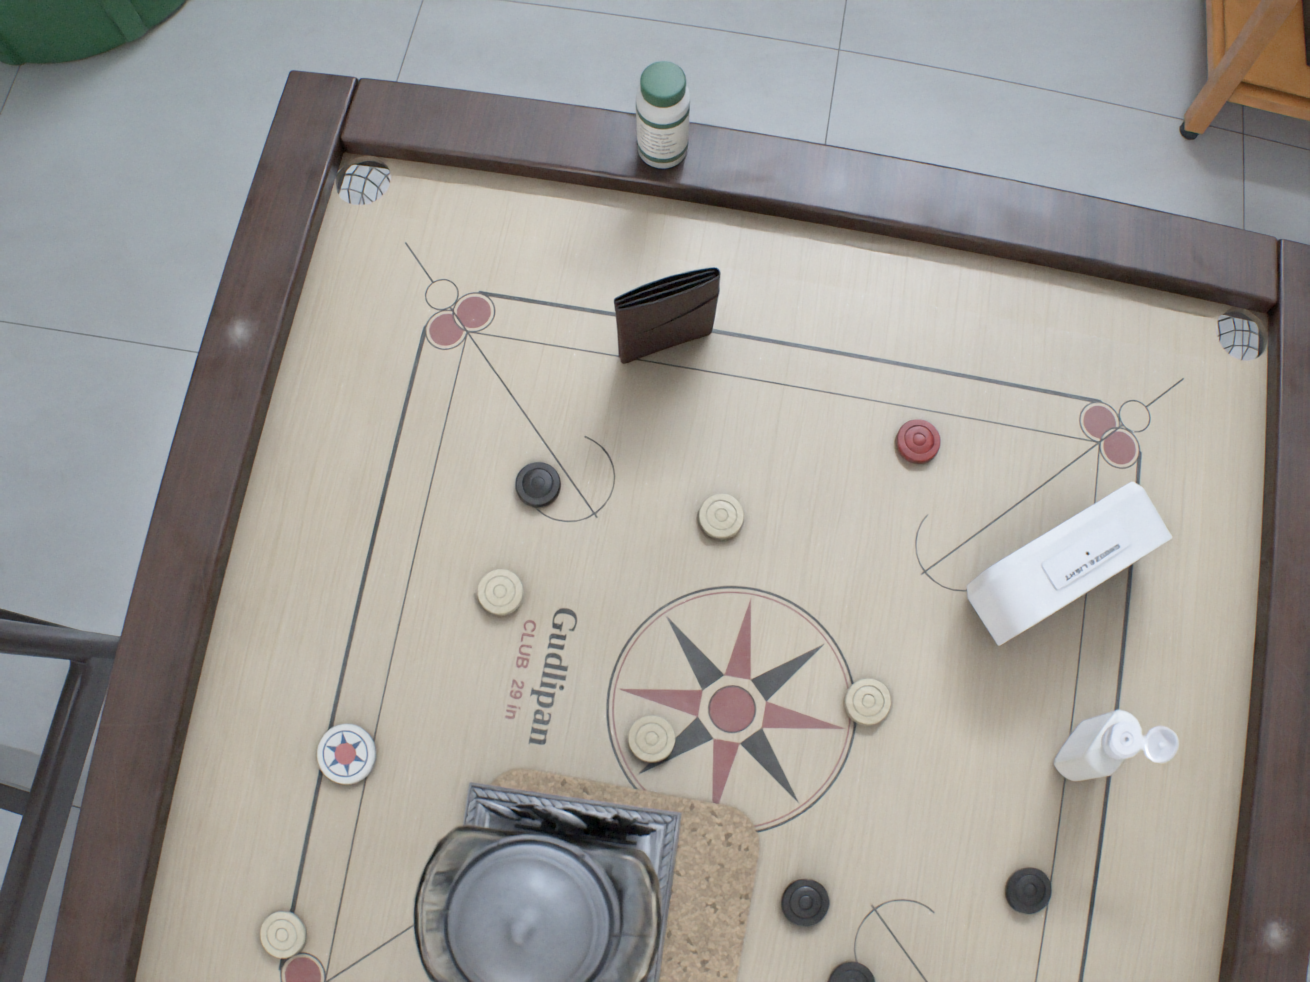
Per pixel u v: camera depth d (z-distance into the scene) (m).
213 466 0.890
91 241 1.665
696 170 0.950
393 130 0.961
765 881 0.836
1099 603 0.885
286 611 0.884
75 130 1.713
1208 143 1.703
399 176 0.974
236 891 0.833
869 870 0.838
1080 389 0.927
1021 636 0.879
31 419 1.597
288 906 0.831
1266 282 0.928
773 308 0.943
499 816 0.818
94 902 0.810
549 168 0.954
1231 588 0.887
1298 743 0.836
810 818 0.847
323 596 0.887
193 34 1.753
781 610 0.884
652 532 0.899
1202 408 0.923
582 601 0.886
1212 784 0.850
